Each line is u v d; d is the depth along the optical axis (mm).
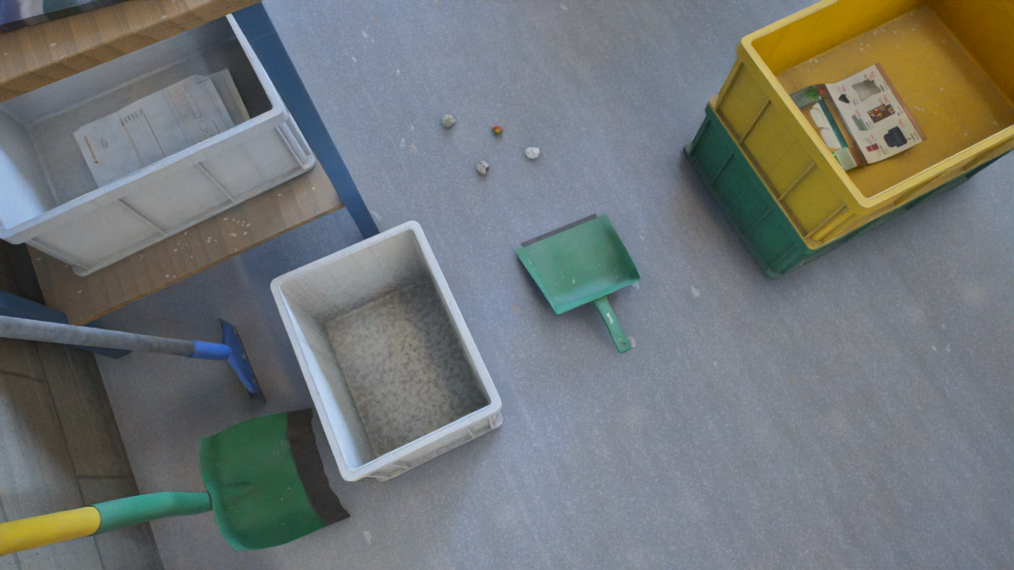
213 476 1220
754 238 1536
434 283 1430
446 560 1363
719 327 1513
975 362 1490
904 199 1326
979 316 1522
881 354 1495
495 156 1644
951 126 1421
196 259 1330
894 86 1451
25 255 1417
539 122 1673
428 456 1406
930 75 1459
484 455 1426
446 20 1765
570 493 1403
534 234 1581
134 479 1408
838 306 1528
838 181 1163
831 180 1179
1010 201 1608
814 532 1381
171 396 1464
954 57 1473
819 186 1236
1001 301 1533
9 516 1024
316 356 1257
